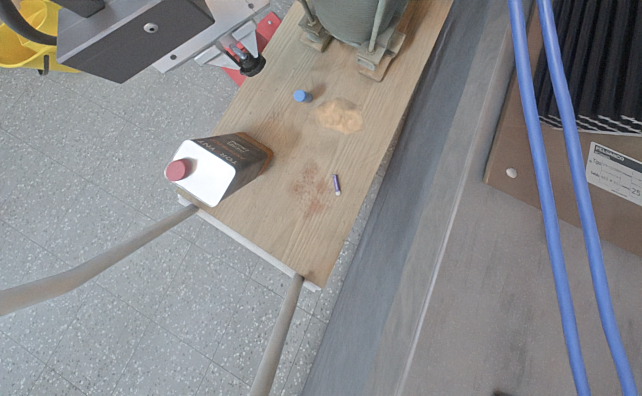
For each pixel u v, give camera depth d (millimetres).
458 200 319
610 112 208
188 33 143
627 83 200
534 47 372
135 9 121
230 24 264
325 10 352
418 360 277
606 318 107
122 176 1118
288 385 913
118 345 955
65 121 1190
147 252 1036
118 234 1056
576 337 108
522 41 107
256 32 926
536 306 288
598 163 295
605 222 309
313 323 961
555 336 280
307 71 622
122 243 385
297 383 914
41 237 1059
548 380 270
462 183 325
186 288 1000
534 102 108
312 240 523
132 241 396
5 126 1189
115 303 991
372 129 581
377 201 1017
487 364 275
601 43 245
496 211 314
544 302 288
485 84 375
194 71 1244
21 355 952
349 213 535
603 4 258
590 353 275
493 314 286
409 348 282
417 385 271
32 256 1041
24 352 955
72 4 118
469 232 309
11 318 985
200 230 1054
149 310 982
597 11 276
